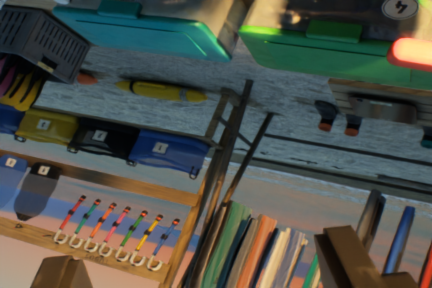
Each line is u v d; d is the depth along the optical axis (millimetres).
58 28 2511
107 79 4515
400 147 4275
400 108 1916
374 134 4091
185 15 905
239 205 3599
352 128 3682
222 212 3408
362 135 4208
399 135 3944
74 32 2609
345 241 118
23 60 2552
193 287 3340
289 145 5275
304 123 4297
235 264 3286
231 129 3750
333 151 5039
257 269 3650
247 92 3532
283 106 3967
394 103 1879
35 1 1021
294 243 3472
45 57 2536
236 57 3188
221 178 3552
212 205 3559
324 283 127
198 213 3942
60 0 666
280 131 4783
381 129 3909
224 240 3542
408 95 1823
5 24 2422
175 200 4002
